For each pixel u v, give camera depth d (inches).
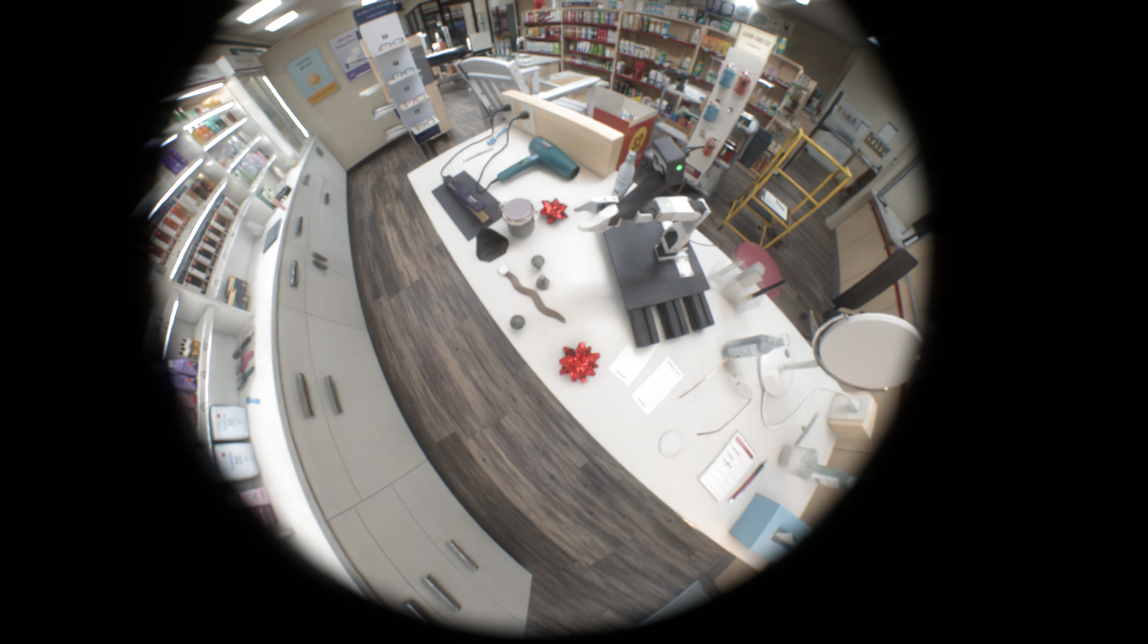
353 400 26.46
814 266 49.07
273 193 39.20
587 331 16.13
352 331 40.04
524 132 32.16
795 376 10.57
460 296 55.50
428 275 59.33
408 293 56.44
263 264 24.59
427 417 38.57
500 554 16.88
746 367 12.52
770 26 68.46
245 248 25.06
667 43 73.44
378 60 25.53
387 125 96.10
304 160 49.90
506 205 19.05
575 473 31.36
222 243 15.60
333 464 13.31
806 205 66.89
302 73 43.91
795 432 7.63
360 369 34.31
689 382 12.96
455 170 27.98
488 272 19.39
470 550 14.94
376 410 29.91
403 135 107.65
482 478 30.98
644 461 10.20
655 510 23.28
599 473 30.84
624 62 97.06
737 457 8.35
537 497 28.41
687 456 9.74
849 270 36.01
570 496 28.20
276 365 15.22
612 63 100.18
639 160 75.12
